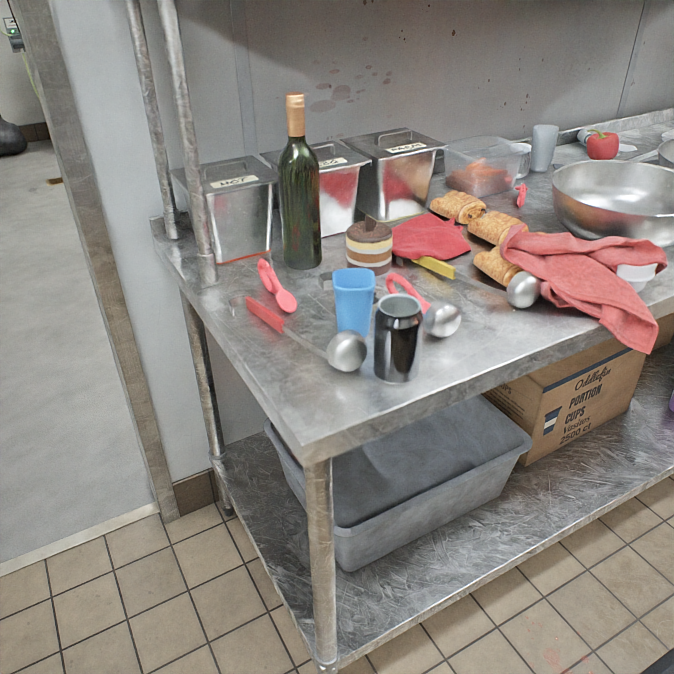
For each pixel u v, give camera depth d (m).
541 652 1.402
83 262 3.084
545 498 1.465
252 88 1.233
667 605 1.493
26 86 4.667
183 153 0.945
